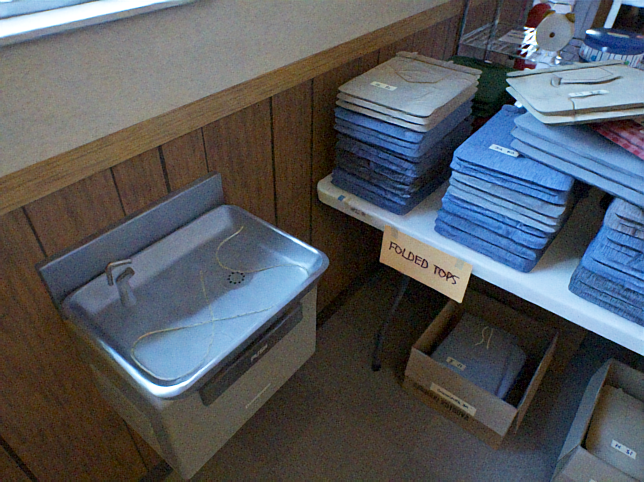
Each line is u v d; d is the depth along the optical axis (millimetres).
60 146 737
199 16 838
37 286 804
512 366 1568
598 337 1854
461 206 1064
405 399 1622
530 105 900
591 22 3607
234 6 889
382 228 1212
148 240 935
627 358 1780
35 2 678
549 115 807
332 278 1756
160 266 948
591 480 1267
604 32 1504
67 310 801
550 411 1601
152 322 844
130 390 795
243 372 860
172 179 942
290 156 1226
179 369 770
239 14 906
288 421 1548
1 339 792
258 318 858
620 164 828
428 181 1202
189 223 993
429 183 1231
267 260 979
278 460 1449
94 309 858
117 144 808
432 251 1137
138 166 865
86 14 681
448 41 1697
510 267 1060
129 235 892
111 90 765
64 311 802
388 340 1815
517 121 953
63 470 1042
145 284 916
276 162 1189
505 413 1364
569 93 871
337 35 1174
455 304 1771
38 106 686
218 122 977
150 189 909
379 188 1198
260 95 1037
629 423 1385
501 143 1031
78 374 960
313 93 1192
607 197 1225
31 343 841
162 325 839
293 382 1661
